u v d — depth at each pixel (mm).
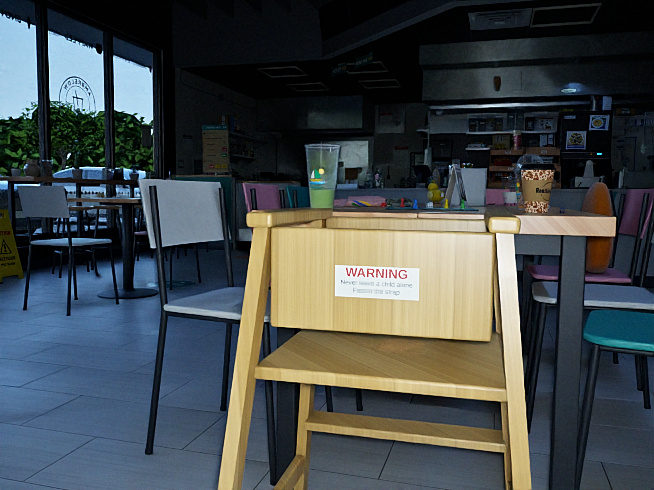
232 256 7292
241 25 7882
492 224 754
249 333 844
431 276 800
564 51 6532
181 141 8518
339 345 997
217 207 2007
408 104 11315
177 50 8181
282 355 931
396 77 8902
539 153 5502
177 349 2903
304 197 2932
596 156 7113
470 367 876
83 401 2165
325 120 10682
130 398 2202
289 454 1474
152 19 7711
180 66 8248
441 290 799
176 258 6998
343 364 885
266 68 8301
